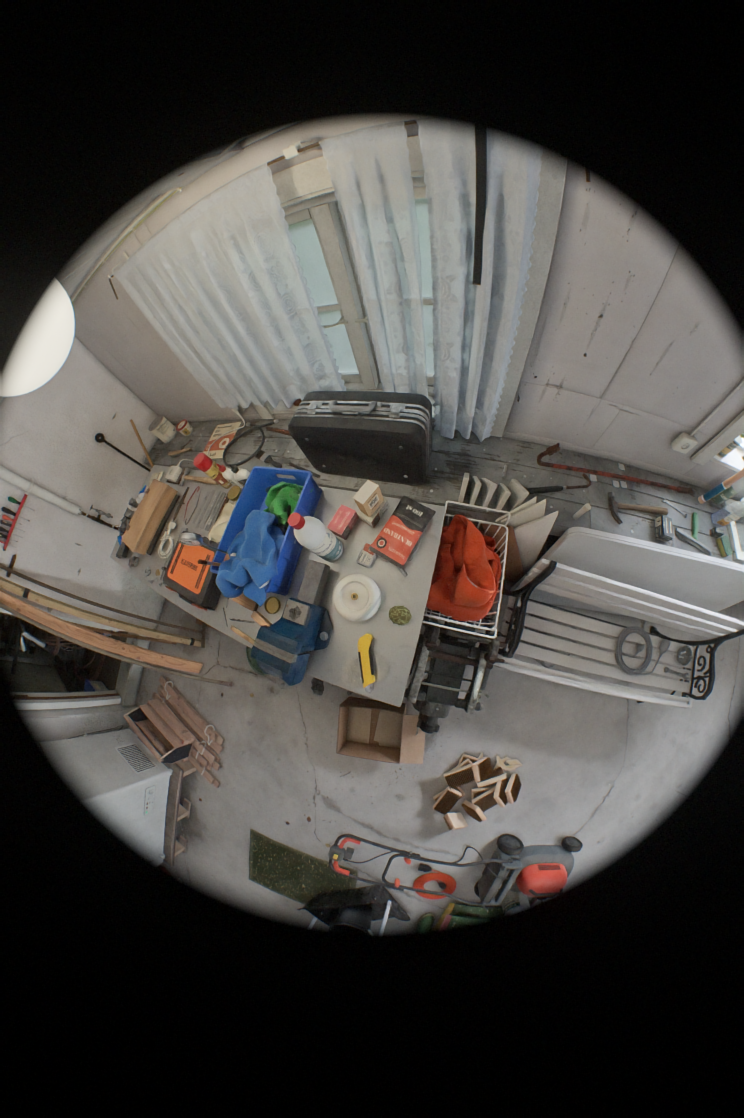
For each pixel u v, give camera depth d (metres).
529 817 0.913
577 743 1.048
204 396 1.285
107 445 1.258
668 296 0.310
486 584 0.838
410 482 0.997
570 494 0.904
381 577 0.780
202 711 1.492
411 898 0.753
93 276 0.483
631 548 0.760
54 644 1.307
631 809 0.725
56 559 0.993
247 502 0.885
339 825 1.073
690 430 0.594
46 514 0.909
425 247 0.592
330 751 1.296
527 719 1.185
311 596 0.713
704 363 0.382
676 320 0.346
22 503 0.728
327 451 0.937
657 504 0.804
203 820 1.107
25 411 0.658
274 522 0.836
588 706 1.123
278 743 1.351
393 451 0.833
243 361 0.880
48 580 0.936
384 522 0.848
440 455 1.075
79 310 0.630
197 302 0.693
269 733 1.385
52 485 0.927
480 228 0.341
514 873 0.624
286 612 0.671
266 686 1.518
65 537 1.052
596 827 0.748
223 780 1.258
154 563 0.975
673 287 0.283
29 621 0.666
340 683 0.677
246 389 1.053
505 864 0.672
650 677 0.810
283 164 0.282
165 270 0.489
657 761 0.816
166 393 1.303
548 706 1.187
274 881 0.862
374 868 0.903
